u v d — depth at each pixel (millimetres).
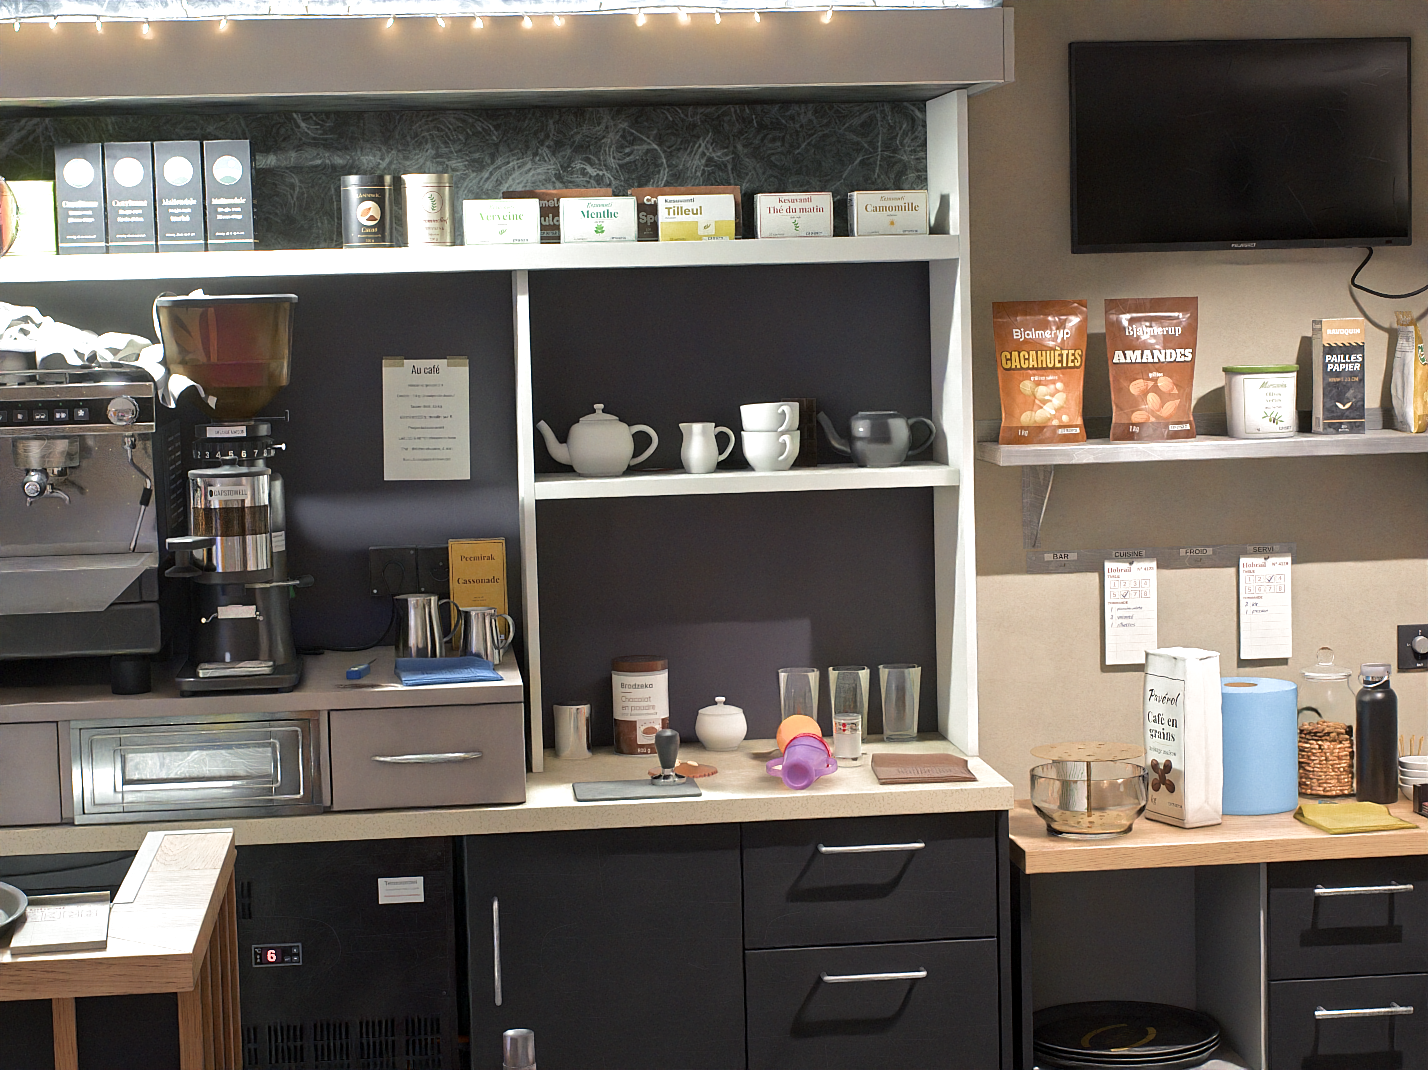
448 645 4829
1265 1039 4660
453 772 4335
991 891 4453
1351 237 4917
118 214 4500
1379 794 4853
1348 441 4780
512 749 4342
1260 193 4893
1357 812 4730
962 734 4739
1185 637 5007
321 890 4348
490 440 4836
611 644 4890
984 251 4905
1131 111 4855
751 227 4853
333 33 4192
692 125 4826
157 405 4340
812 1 4341
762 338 4872
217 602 4373
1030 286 4920
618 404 4855
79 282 4736
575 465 4717
